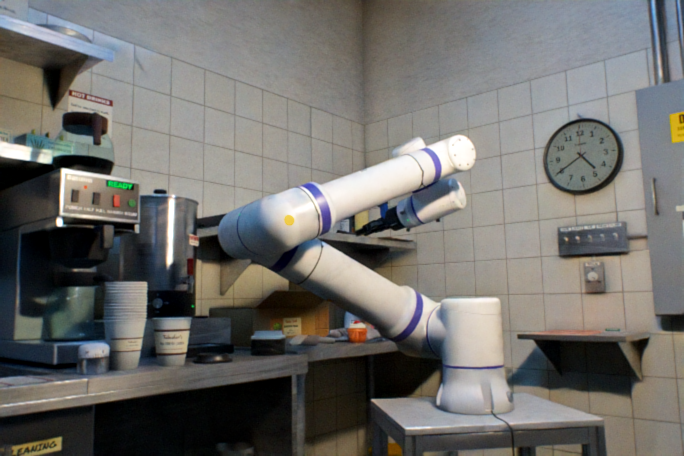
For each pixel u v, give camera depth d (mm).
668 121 2007
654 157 2026
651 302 2096
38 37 1569
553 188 2371
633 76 2206
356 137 3011
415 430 1285
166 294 1684
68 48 1684
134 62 2075
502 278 2482
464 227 2624
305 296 2018
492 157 2564
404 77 2925
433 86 2804
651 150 2034
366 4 3139
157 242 1693
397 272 2845
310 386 2579
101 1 2001
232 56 2426
